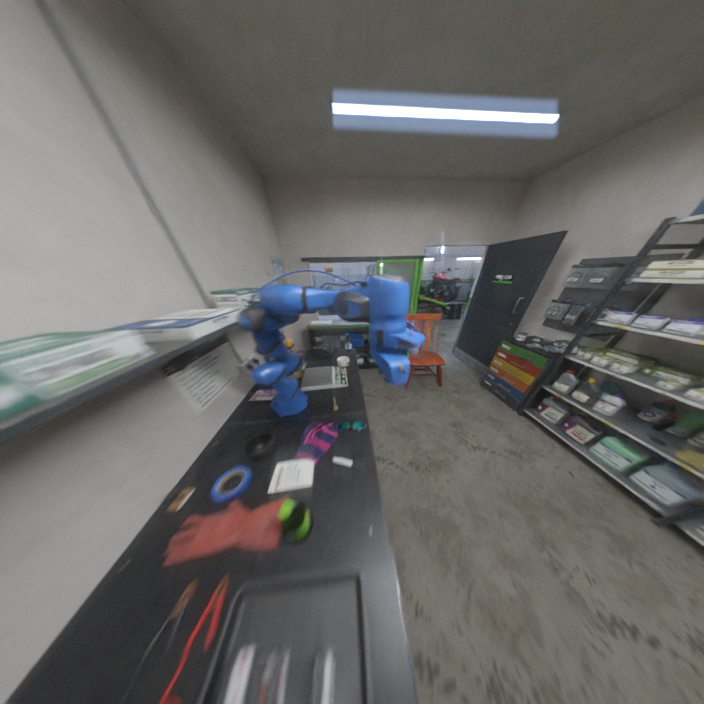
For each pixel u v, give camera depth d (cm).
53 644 36.6
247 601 40.7
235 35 71.2
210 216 95.1
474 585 87.6
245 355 115.7
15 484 34.7
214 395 85.9
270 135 122.6
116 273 53.2
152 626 38.2
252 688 28.4
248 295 90.8
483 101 101.7
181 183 78.9
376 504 57.4
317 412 96.1
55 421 40.0
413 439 164.7
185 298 75.7
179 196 77.3
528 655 71.5
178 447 67.0
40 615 36.1
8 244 36.3
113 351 35.1
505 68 85.3
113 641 36.7
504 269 208.5
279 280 189.6
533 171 176.2
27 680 33.3
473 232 218.1
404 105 102.9
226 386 94.7
